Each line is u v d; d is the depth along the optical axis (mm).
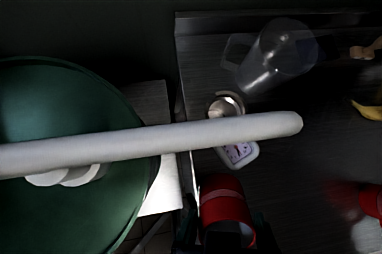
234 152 391
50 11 353
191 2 381
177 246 186
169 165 663
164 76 721
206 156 403
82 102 242
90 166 192
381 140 469
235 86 436
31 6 337
